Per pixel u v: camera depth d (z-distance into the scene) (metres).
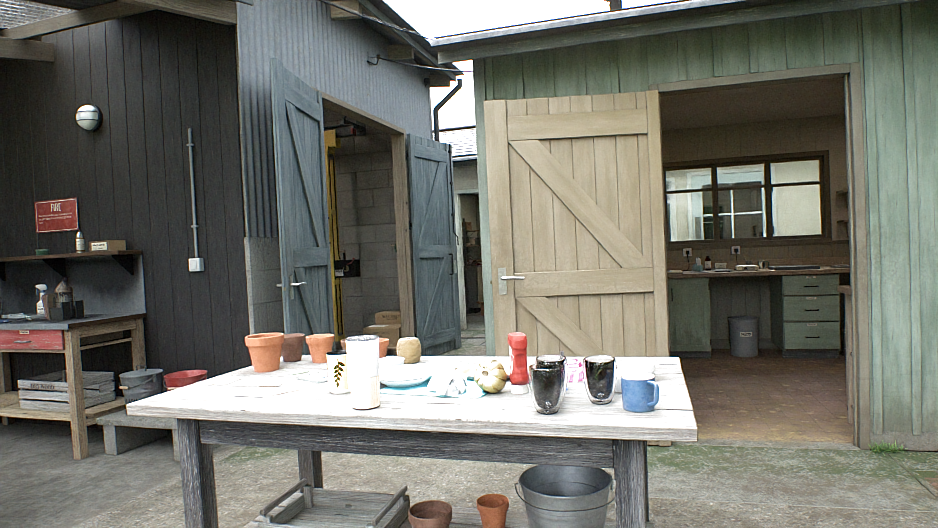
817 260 5.963
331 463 3.359
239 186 3.824
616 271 3.339
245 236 3.850
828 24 3.089
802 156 5.976
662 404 1.460
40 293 4.190
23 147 4.368
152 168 4.021
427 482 3.018
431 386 1.694
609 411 1.423
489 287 3.682
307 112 4.289
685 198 7.854
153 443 3.861
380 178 7.289
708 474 2.930
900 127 3.029
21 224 4.408
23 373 4.473
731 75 3.238
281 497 2.013
